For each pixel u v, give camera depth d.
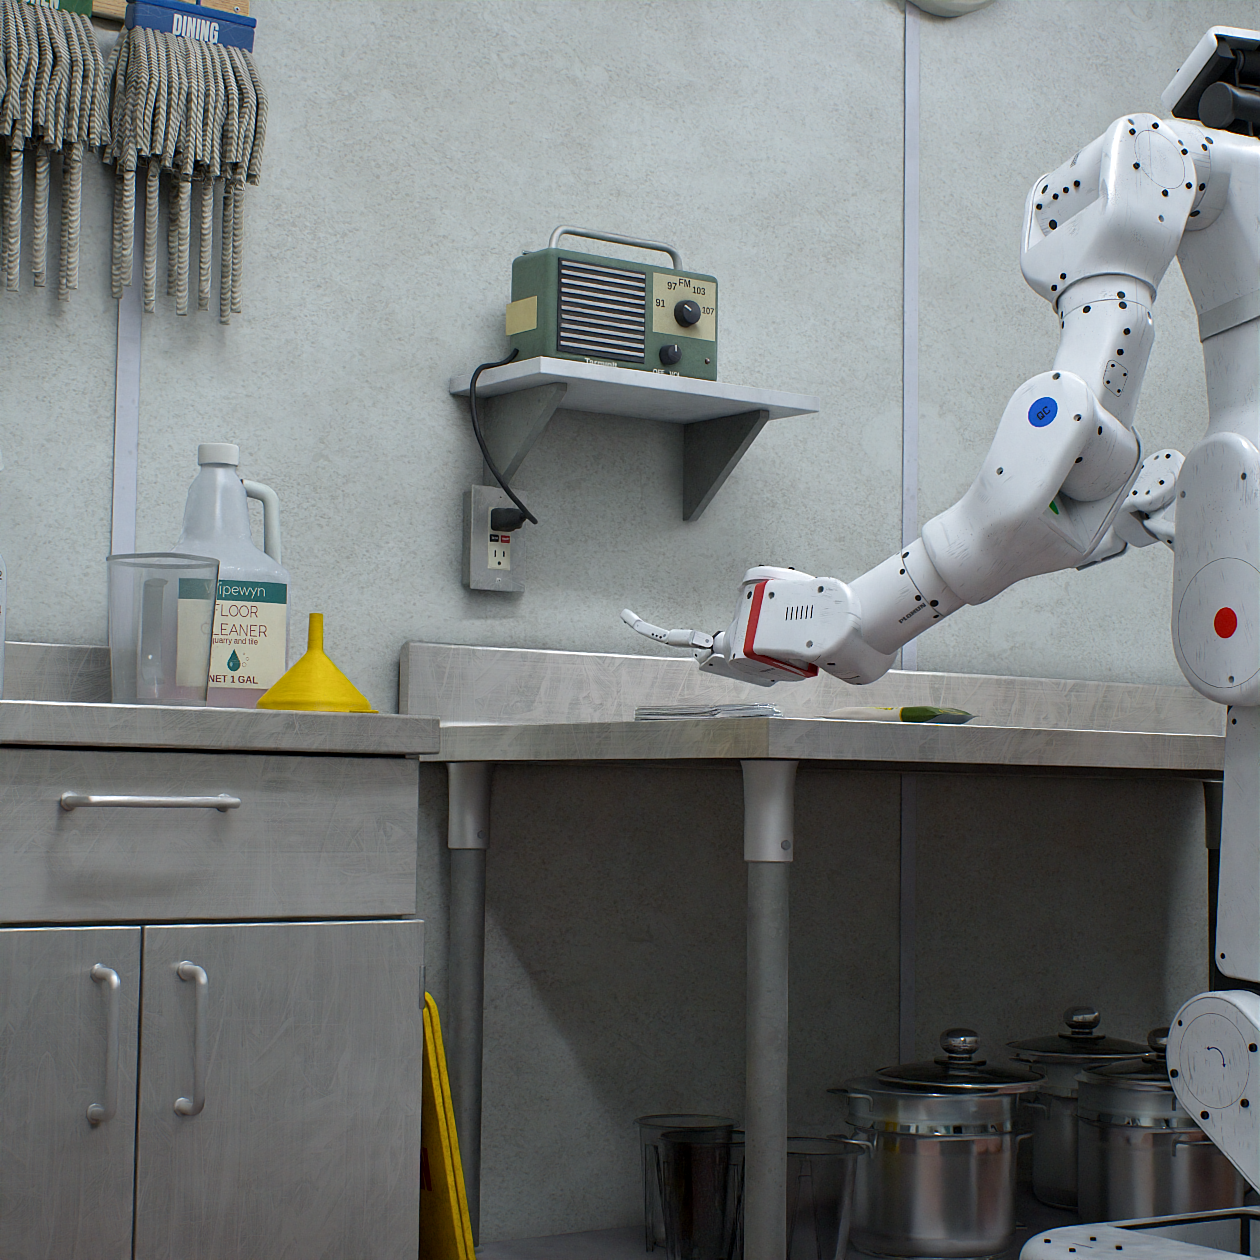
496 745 2.804
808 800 3.379
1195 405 3.909
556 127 3.182
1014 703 3.584
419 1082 2.505
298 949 2.430
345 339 2.975
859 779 3.437
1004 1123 2.902
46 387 2.740
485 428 3.084
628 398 3.078
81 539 2.755
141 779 2.339
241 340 2.890
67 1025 2.281
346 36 2.998
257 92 2.800
